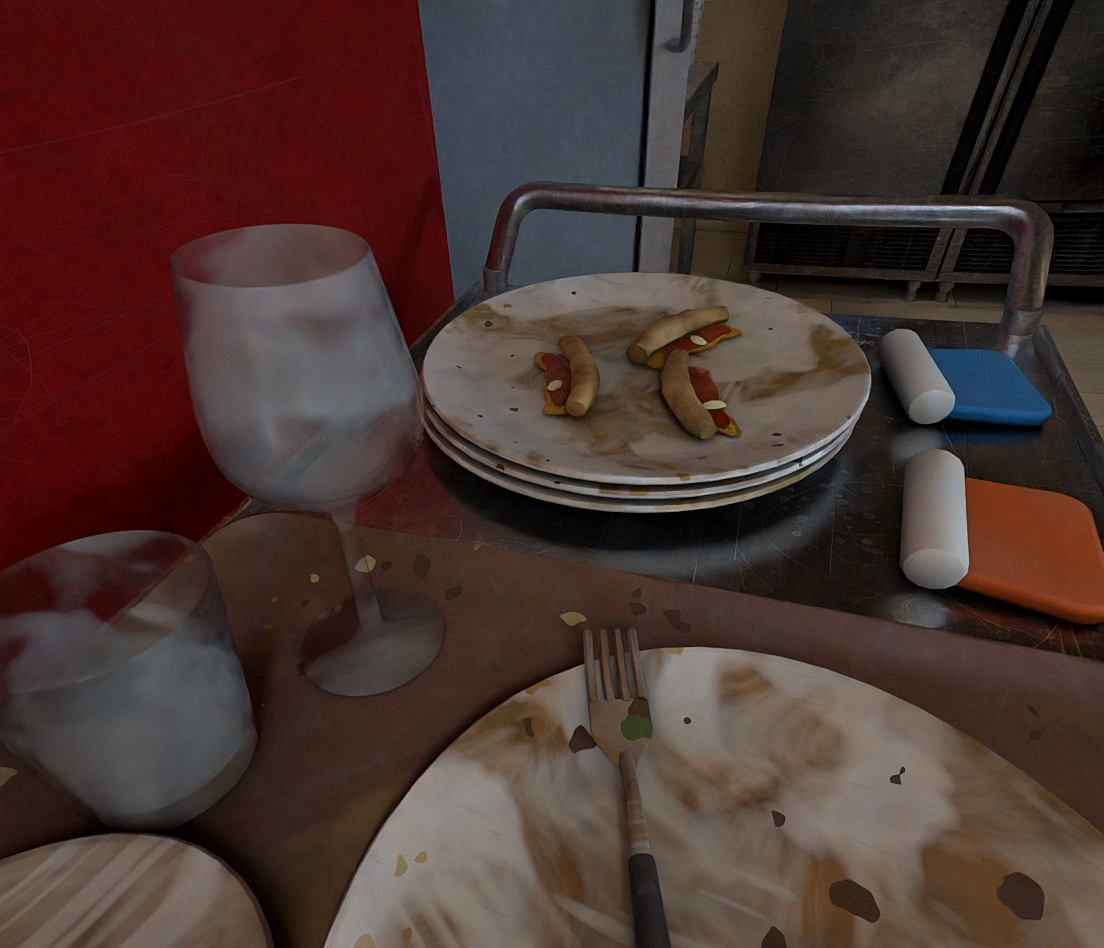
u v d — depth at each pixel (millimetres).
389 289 746
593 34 1131
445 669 347
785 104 2557
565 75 1150
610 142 1222
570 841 273
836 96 2508
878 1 2358
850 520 436
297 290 607
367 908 245
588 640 320
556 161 1214
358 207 674
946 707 329
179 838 289
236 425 563
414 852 260
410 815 268
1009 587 373
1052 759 311
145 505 495
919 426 517
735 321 598
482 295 724
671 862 267
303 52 581
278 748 317
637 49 1159
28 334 409
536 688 309
